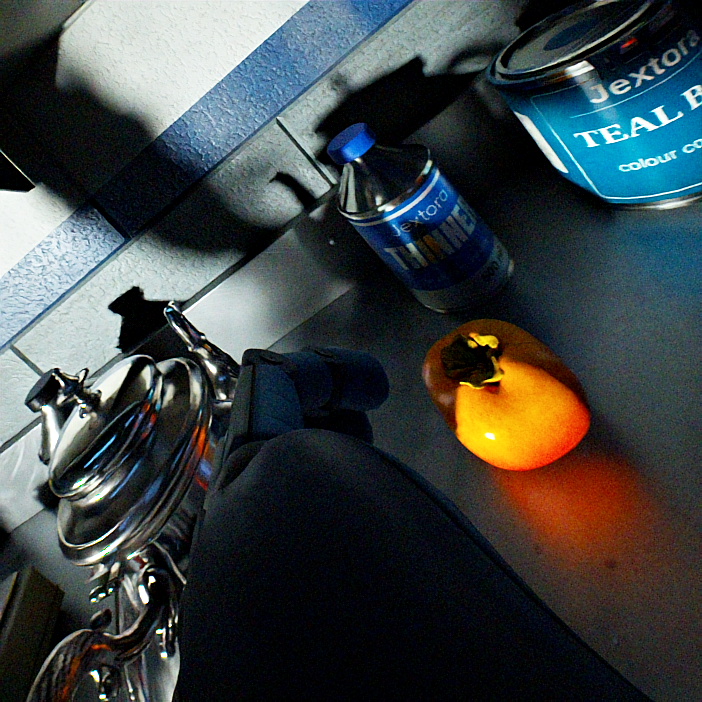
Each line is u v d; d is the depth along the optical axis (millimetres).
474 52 402
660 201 274
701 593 155
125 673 175
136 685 168
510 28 396
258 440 58
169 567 167
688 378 203
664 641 153
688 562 162
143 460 174
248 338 462
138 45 415
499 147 401
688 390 200
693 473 179
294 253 436
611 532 182
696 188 261
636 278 254
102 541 160
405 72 410
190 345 308
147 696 162
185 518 171
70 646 129
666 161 260
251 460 51
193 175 444
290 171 438
